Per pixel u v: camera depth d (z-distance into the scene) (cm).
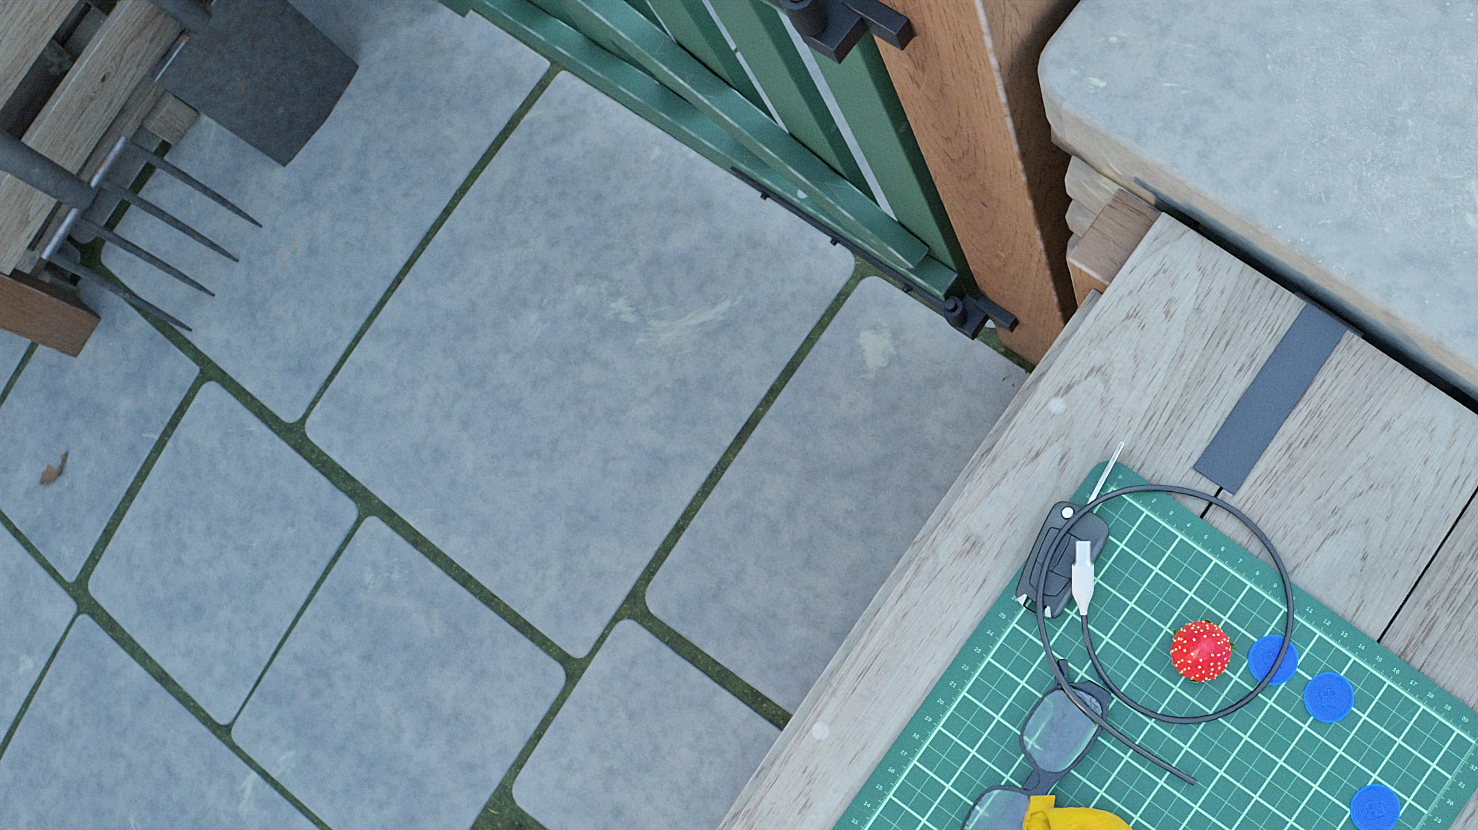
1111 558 88.2
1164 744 86.7
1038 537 86.9
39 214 157.3
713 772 168.9
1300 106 89.2
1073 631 87.6
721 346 175.6
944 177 121.1
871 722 87.3
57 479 174.2
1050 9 91.2
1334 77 89.4
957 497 92.7
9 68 140.6
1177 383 89.9
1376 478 89.0
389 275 177.4
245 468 174.1
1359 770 86.4
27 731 169.6
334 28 182.4
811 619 171.2
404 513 173.2
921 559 88.5
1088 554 85.4
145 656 171.2
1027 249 126.5
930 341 175.5
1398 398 89.7
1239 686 87.1
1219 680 87.2
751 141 137.1
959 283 152.2
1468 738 86.6
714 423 174.4
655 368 175.3
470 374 175.5
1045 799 84.1
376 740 169.5
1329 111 89.1
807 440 174.0
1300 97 89.3
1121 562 88.1
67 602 172.0
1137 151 89.1
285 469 174.1
